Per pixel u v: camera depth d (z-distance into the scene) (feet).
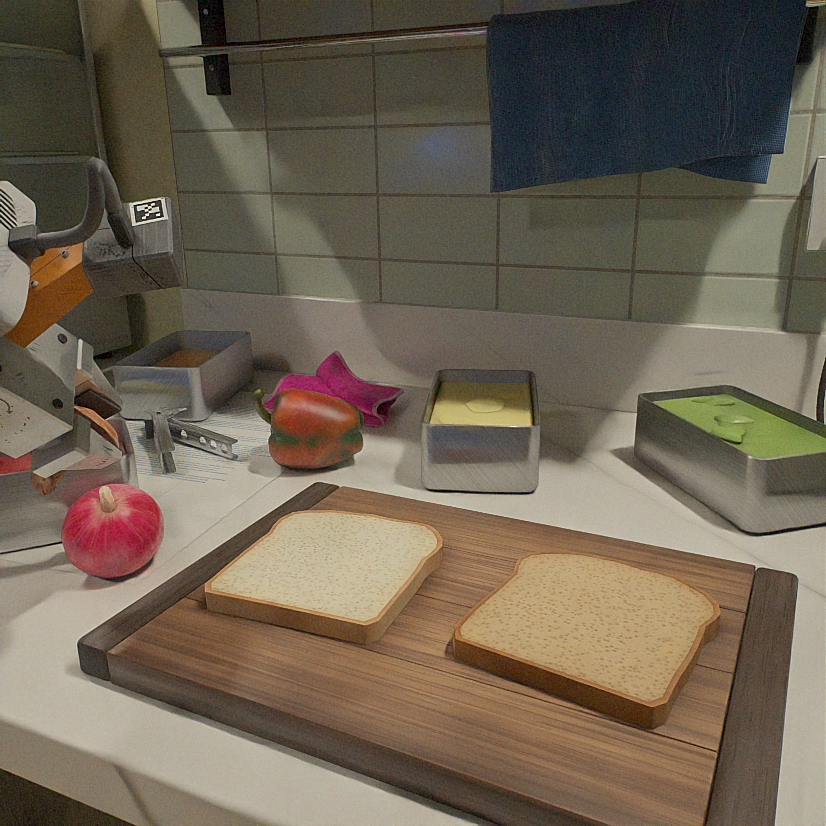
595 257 2.854
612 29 2.419
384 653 1.452
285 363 3.505
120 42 3.462
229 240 3.509
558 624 1.452
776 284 2.631
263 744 1.341
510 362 3.049
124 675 1.469
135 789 1.314
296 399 2.347
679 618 1.464
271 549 1.740
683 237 2.710
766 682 1.356
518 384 2.693
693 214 2.676
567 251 2.890
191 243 3.602
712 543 1.968
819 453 1.958
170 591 1.665
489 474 2.237
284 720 1.312
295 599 1.547
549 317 2.932
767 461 1.927
